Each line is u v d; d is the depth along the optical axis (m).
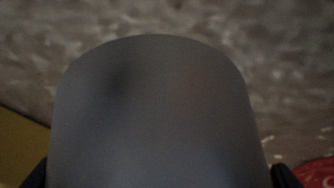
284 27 0.214
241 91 0.141
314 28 0.213
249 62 0.228
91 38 0.227
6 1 0.216
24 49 0.236
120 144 0.114
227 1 0.207
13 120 0.261
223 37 0.219
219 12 0.211
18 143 0.257
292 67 0.229
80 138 0.121
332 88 0.236
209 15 0.213
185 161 0.110
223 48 0.225
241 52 0.225
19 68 0.245
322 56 0.223
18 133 0.259
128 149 0.113
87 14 0.218
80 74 0.139
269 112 0.250
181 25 0.218
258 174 0.118
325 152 0.268
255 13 0.210
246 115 0.134
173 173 0.107
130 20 0.217
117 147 0.114
